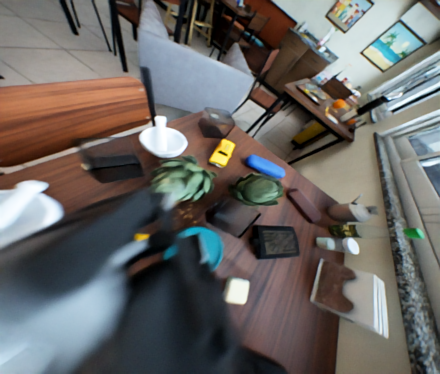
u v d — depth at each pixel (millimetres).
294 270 347
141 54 723
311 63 2205
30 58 1095
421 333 263
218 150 387
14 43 1100
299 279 341
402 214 493
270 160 522
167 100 1002
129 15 1158
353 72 2312
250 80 923
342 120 1167
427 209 472
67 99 278
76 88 275
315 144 1861
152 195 67
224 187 380
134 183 292
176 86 903
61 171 252
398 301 327
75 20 1505
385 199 526
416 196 529
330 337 306
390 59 2032
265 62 1084
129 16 1150
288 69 2397
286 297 308
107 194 264
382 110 1423
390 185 585
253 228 353
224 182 388
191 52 742
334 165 1057
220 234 315
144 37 661
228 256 299
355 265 441
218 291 78
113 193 268
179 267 53
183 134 410
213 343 51
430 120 821
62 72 1150
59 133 310
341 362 309
